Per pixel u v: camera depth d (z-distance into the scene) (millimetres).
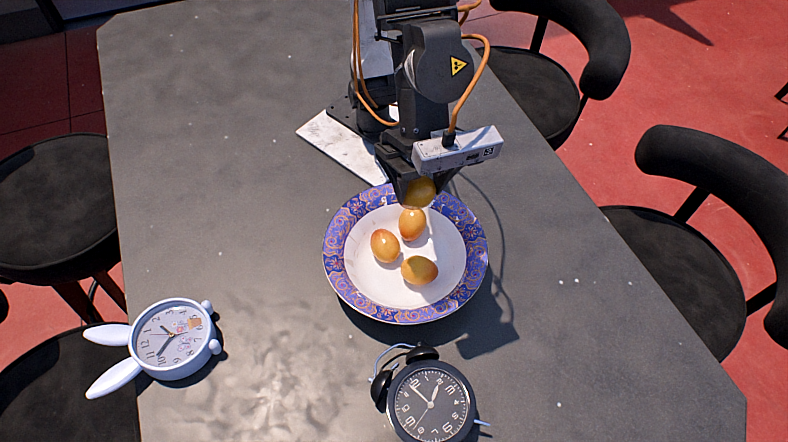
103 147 1256
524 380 706
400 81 538
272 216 861
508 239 839
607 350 732
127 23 1165
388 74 824
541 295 781
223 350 726
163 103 1015
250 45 1124
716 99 2534
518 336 743
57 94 2509
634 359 725
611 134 2389
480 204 879
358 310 698
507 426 671
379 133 938
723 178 1004
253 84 1050
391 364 717
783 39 2820
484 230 848
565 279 797
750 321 1855
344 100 998
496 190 897
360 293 727
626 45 1190
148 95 1028
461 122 993
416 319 692
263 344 732
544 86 1400
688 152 1010
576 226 855
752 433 1633
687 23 2896
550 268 808
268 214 863
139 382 699
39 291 1896
